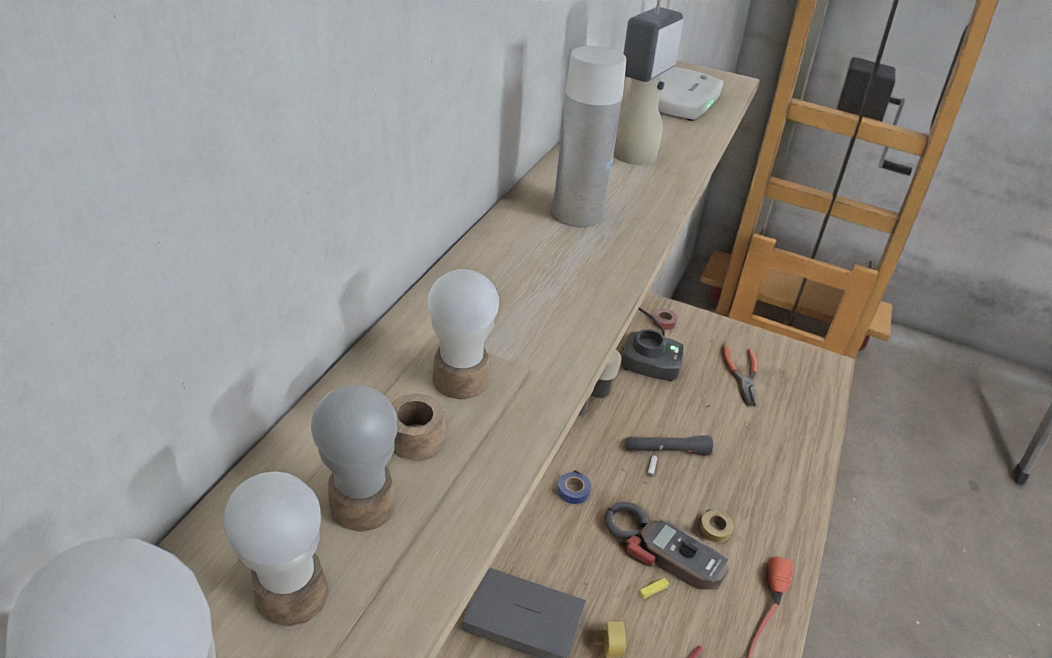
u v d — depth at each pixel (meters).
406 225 0.748
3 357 0.371
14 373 0.380
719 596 1.130
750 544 1.208
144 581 0.325
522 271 0.828
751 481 1.315
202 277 0.498
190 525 0.549
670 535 1.184
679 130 1.145
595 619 1.095
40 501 0.421
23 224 0.359
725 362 1.568
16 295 0.367
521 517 1.240
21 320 0.375
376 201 0.679
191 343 0.509
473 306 0.601
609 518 1.219
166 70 0.412
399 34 0.622
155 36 0.397
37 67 0.337
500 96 0.854
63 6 0.338
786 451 1.374
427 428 0.597
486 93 0.817
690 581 1.140
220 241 0.504
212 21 0.431
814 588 1.142
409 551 0.543
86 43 0.358
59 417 0.418
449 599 0.513
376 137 0.643
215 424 0.562
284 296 0.595
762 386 1.514
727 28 2.275
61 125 0.361
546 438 0.637
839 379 1.538
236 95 0.472
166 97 0.419
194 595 0.344
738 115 1.208
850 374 1.552
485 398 0.666
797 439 1.399
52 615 0.302
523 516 1.242
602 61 0.787
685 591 1.136
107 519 0.480
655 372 1.506
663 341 1.518
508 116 0.895
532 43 0.889
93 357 0.430
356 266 0.684
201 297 0.504
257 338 0.579
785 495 1.291
